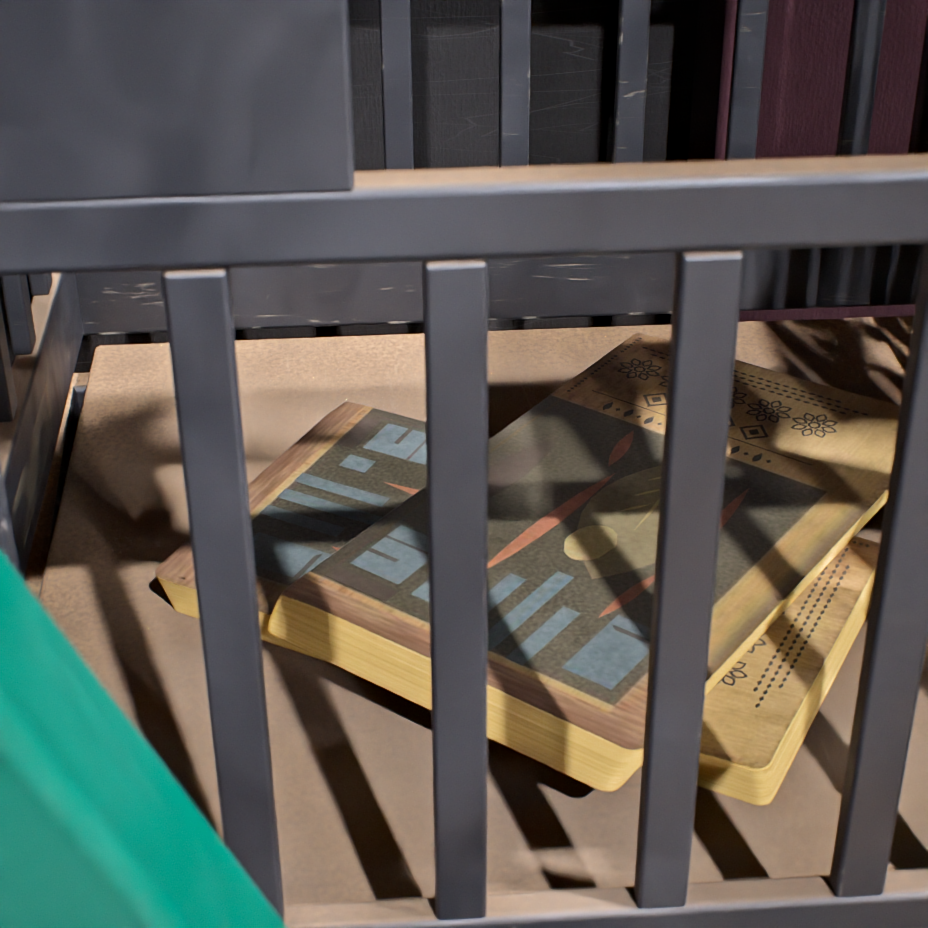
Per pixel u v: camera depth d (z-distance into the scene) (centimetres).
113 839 16.8
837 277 63.2
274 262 26.3
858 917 35.0
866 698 32.0
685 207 26.3
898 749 32.6
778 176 26.2
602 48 70.8
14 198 25.4
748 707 42.8
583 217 26.3
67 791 16.2
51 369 55.5
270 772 31.9
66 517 52.8
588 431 51.0
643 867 33.8
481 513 29.1
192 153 25.3
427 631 42.7
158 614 48.8
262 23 24.3
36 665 16.5
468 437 28.2
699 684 31.4
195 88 24.8
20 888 16.7
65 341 58.4
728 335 27.6
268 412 58.0
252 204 25.8
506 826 41.8
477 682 31.0
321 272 61.6
